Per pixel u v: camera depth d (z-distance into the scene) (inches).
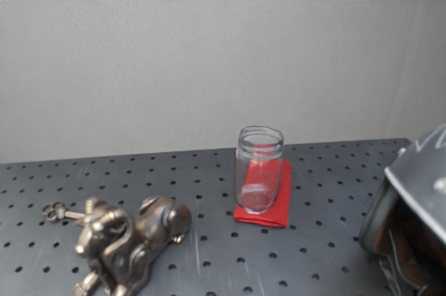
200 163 23.20
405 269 11.82
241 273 13.69
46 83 26.44
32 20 22.48
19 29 22.66
